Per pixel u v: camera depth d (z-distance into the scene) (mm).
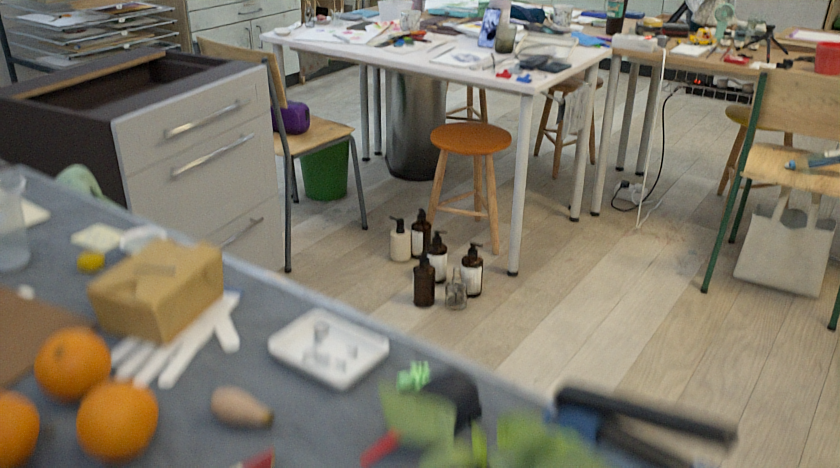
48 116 1815
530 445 452
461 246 2846
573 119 2485
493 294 2533
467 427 692
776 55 2614
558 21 2964
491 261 2739
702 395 2061
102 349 720
